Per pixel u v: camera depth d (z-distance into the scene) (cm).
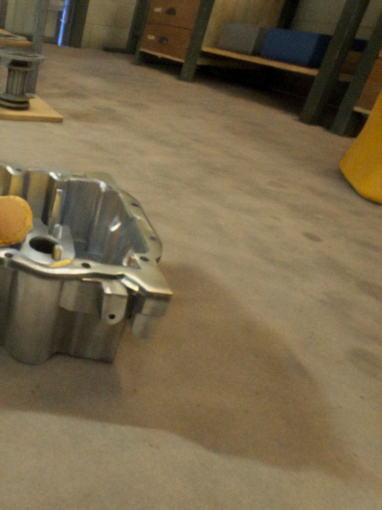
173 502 30.7
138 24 358.5
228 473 33.2
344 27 157.9
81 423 35.6
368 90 149.2
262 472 33.6
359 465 35.2
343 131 157.3
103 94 175.9
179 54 249.2
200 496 31.3
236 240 69.8
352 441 37.3
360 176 98.4
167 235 68.4
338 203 91.6
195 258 62.8
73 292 37.0
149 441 34.9
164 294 35.1
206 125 146.1
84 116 136.3
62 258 50.9
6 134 108.0
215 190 89.7
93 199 57.1
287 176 104.6
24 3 350.2
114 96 174.8
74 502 29.9
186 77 244.0
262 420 38.1
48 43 364.9
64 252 52.2
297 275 62.0
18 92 124.7
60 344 41.6
